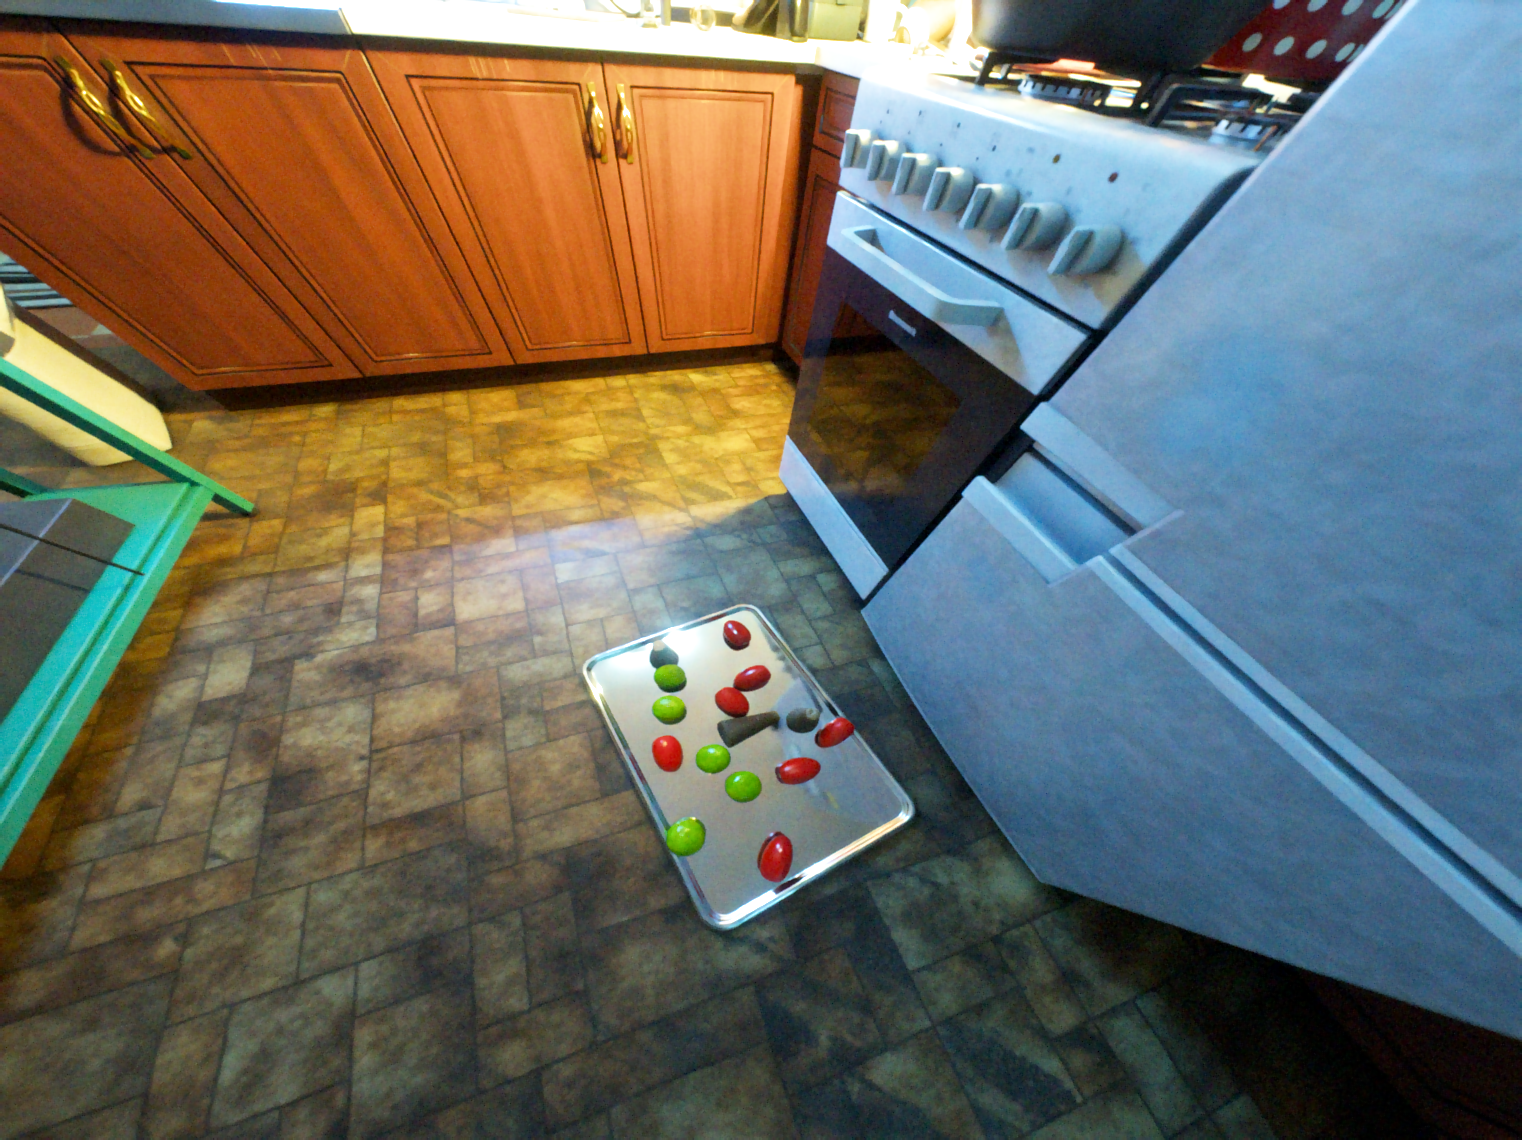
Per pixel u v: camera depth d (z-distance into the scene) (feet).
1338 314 0.774
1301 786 1.039
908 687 2.696
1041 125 1.169
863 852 2.379
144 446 2.833
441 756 2.562
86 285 3.135
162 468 2.958
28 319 3.459
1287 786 1.065
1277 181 0.800
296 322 3.664
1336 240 0.755
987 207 1.288
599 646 3.040
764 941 2.157
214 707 2.645
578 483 3.984
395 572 3.296
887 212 1.880
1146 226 1.036
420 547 3.448
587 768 2.573
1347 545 0.844
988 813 2.563
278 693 2.717
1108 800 1.580
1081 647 1.464
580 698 2.816
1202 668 1.145
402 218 3.270
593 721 2.735
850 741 2.758
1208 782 1.234
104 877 2.146
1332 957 1.122
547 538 3.581
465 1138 1.741
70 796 2.334
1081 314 1.225
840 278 2.156
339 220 3.187
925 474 2.055
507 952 2.075
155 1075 1.788
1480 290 0.647
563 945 2.102
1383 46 0.668
